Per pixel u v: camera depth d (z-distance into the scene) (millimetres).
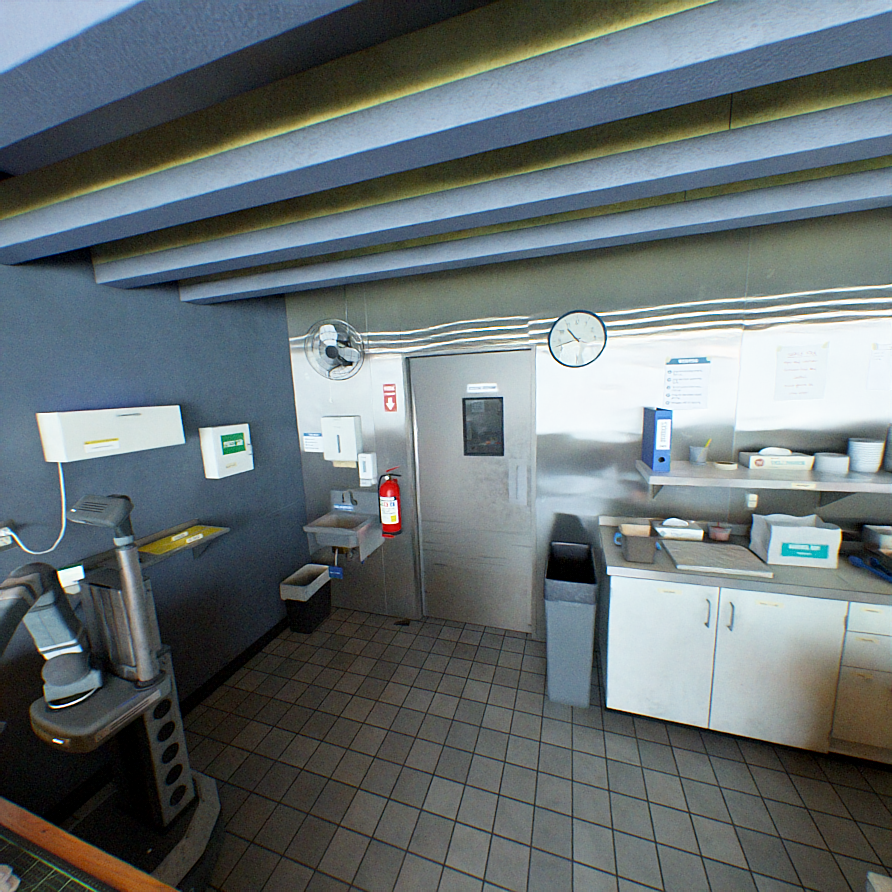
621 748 1872
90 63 602
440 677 2377
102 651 1320
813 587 1605
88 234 1217
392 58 795
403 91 799
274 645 2742
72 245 1298
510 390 2501
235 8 525
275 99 892
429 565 2908
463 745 1921
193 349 2183
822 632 1632
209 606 2301
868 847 1445
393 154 865
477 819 1590
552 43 703
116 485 1821
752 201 1268
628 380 2233
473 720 2062
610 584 1898
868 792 1634
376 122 828
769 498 2109
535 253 1561
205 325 2252
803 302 1926
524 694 2221
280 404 2842
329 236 1336
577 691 2099
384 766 1830
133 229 1194
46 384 1573
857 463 1810
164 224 1169
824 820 1538
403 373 2667
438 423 2697
